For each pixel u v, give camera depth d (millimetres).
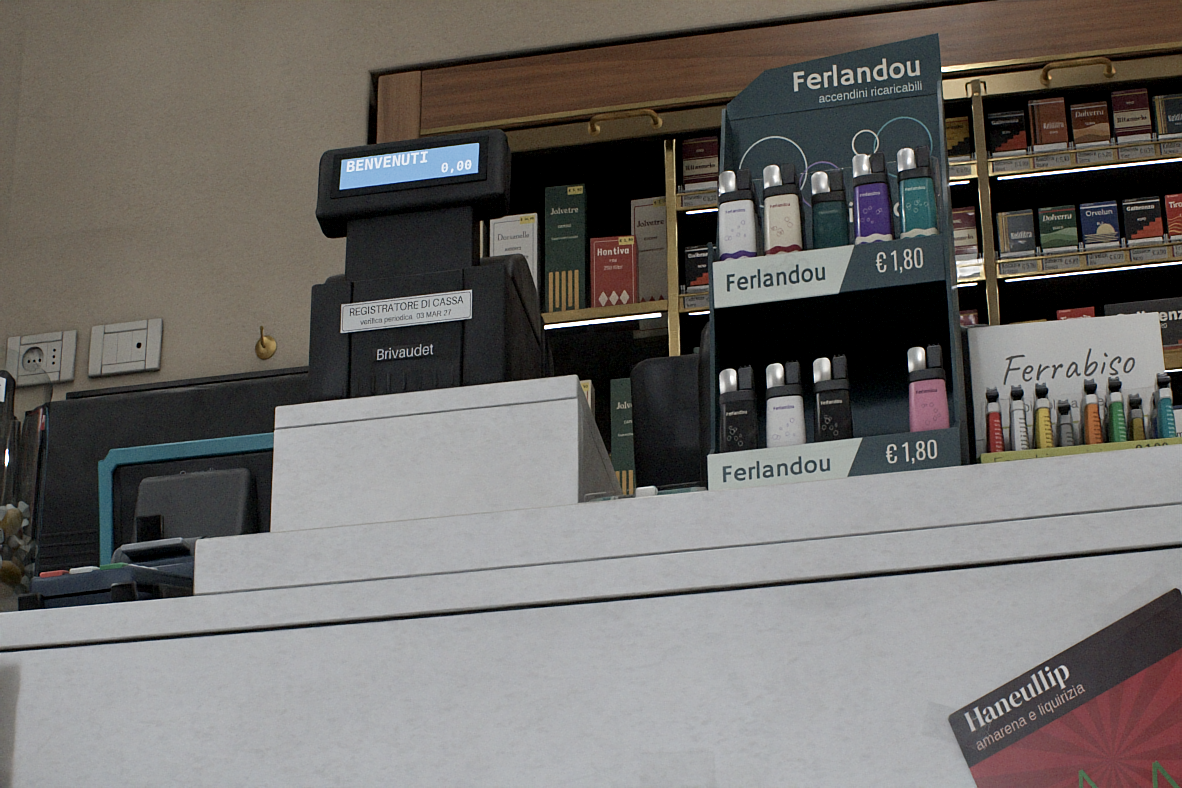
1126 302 3507
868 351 1681
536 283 3603
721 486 1530
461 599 1512
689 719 1457
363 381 1737
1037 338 1629
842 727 1437
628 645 1481
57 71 3853
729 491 1505
